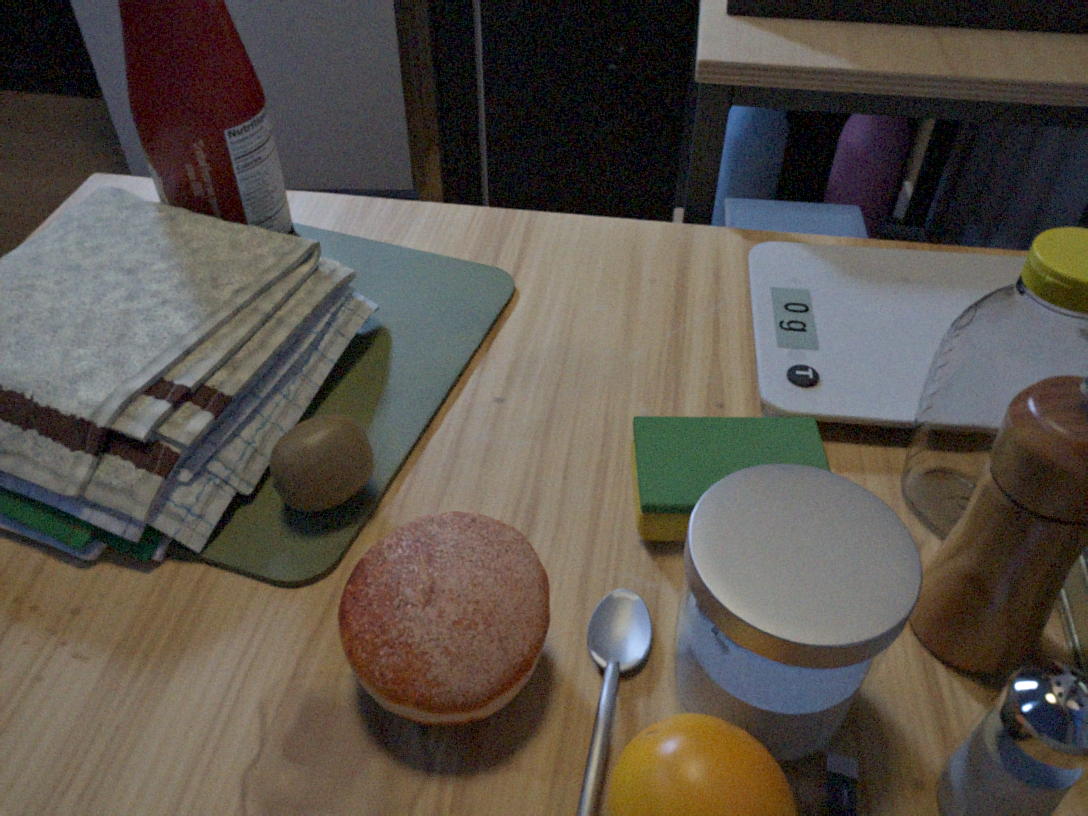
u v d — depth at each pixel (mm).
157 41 515
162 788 362
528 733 379
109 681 395
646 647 401
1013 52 616
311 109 1889
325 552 440
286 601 425
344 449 434
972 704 391
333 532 448
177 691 392
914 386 511
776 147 968
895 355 530
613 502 470
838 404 499
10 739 376
